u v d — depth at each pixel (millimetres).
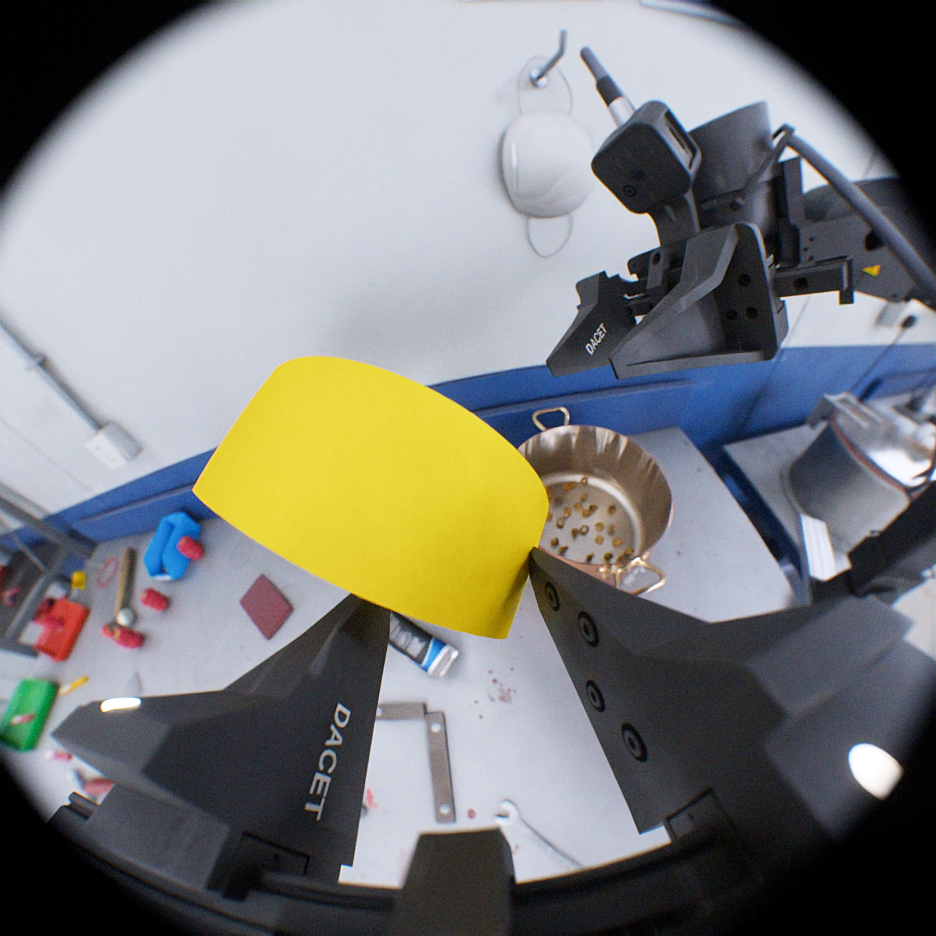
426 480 63
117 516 580
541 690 321
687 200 94
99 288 234
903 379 480
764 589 315
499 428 534
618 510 474
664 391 497
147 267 243
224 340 359
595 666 50
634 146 83
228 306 323
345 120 188
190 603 476
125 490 551
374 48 137
